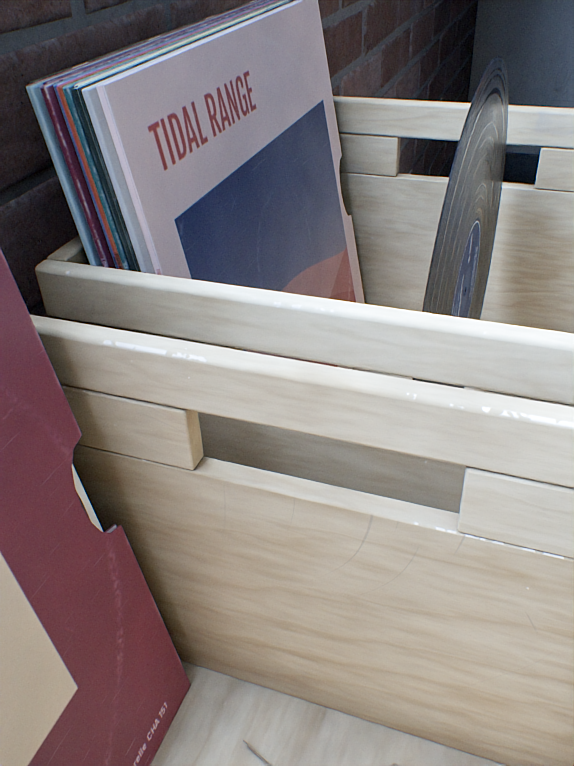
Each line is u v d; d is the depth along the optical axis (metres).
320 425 0.282
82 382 0.317
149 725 0.375
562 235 0.615
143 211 0.356
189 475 0.327
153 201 0.364
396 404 0.263
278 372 0.275
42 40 0.409
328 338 0.321
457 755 0.376
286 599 0.355
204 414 0.376
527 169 2.255
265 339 0.334
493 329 0.294
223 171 0.431
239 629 0.385
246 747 0.383
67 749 0.315
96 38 0.450
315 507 0.310
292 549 0.331
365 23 1.015
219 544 0.349
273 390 0.280
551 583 0.287
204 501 0.334
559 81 2.099
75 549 0.316
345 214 0.644
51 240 0.442
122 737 0.353
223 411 0.296
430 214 0.645
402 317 0.305
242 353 0.286
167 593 0.390
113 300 0.353
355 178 0.651
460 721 0.362
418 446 0.271
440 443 0.266
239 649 0.397
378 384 0.265
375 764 0.373
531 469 0.258
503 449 0.258
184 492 0.335
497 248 0.642
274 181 0.500
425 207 0.643
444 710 0.362
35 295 0.436
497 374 0.301
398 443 0.273
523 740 0.353
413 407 0.261
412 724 0.379
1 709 0.278
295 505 0.314
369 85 1.089
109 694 0.342
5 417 0.276
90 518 0.332
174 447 0.320
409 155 1.491
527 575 0.289
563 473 0.254
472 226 0.458
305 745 0.383
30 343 0.287
